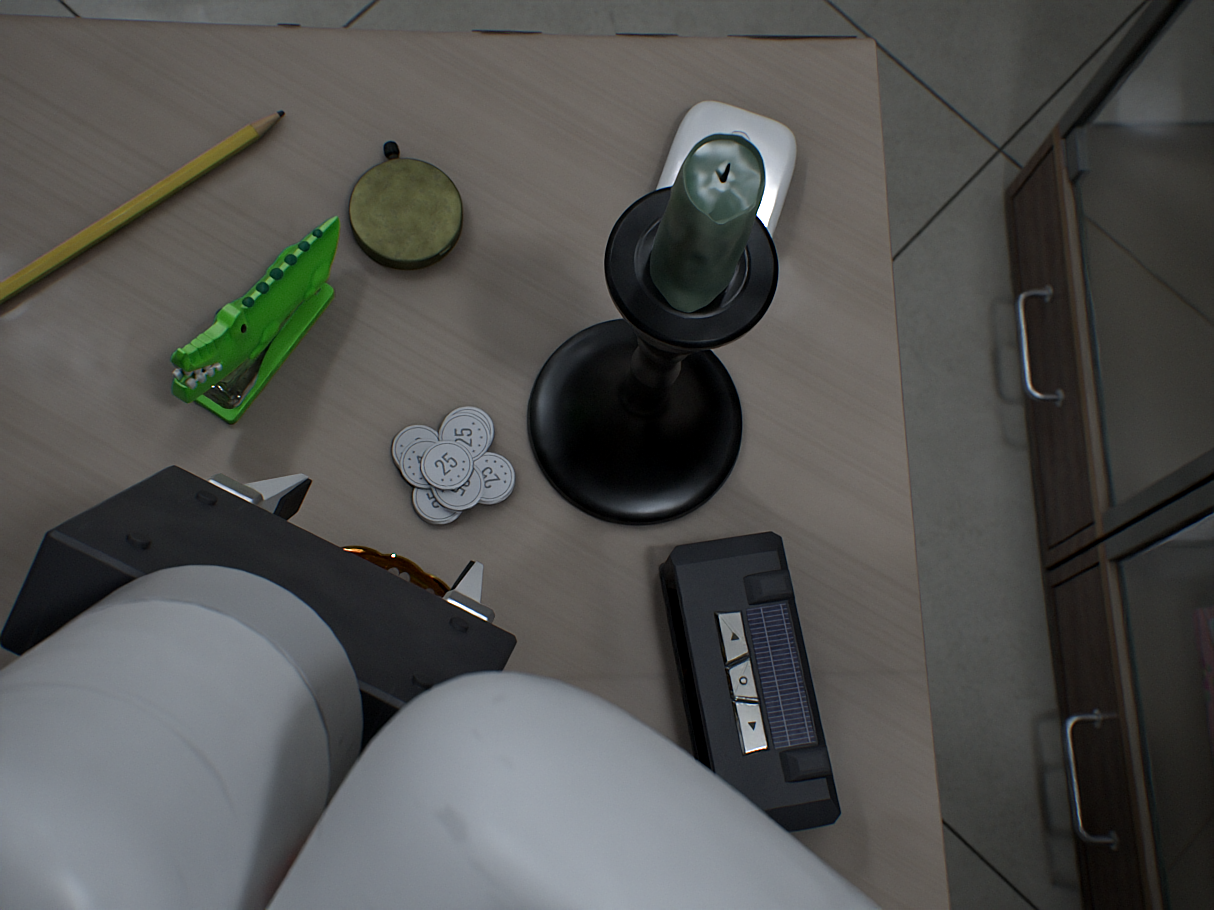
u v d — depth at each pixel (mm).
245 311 650
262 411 690
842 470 706
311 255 676
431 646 448
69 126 717
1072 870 1567
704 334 525
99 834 268
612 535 689
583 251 723
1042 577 1644
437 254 706
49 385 685
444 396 699
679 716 670
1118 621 1466
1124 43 1447
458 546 681
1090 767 1528
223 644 344
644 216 535
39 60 724
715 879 255
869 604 691
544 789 259
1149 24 1398
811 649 683
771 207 720
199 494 468
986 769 1586
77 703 297
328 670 373
